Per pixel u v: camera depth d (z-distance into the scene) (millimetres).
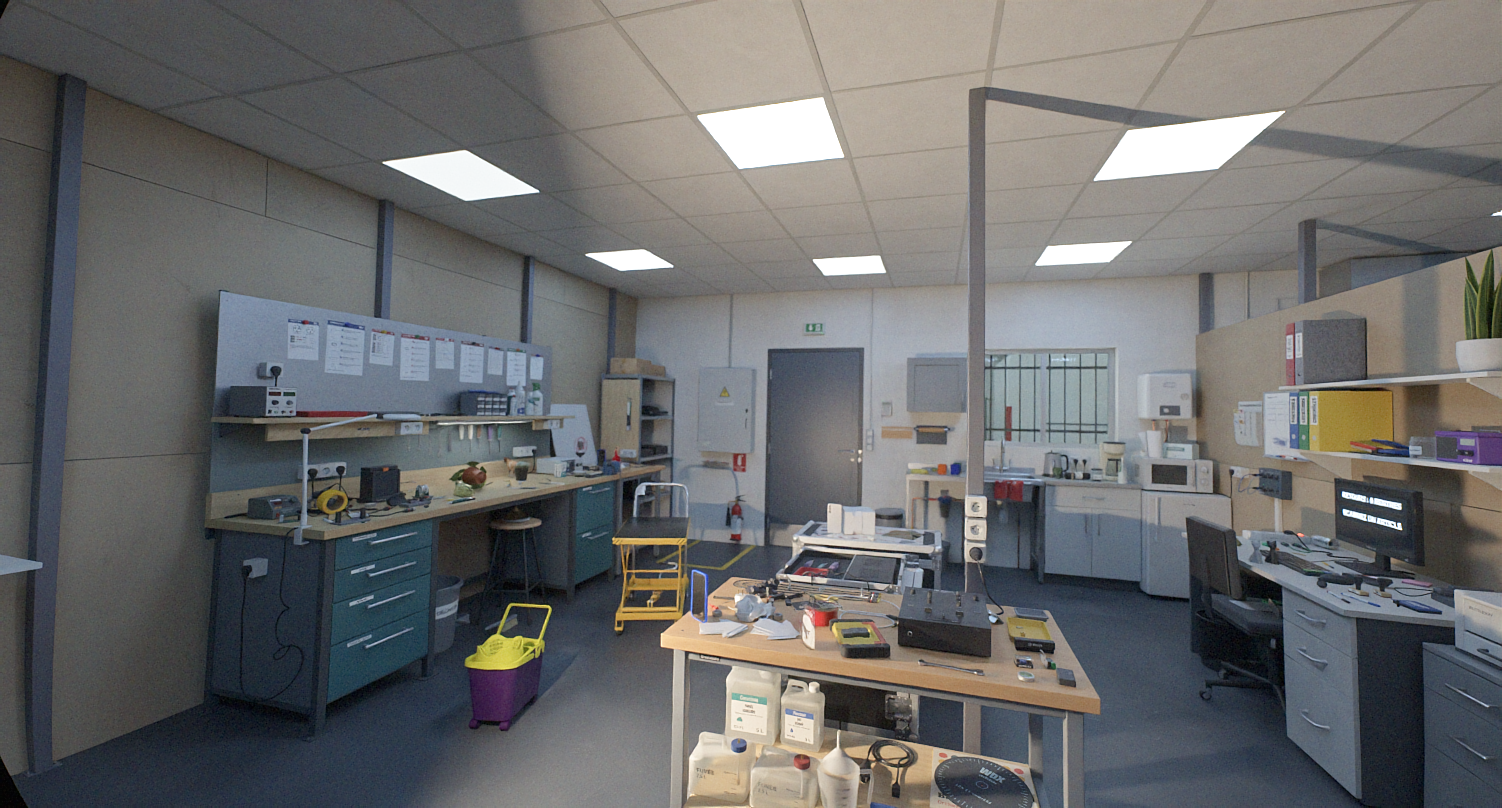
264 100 2362
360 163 2941
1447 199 3208
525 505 4228
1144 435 4655
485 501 3246
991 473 5240
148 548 2479
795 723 2022
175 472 2559
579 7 1758
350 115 2458
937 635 1622
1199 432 4806
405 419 2813
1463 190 3081
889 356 5656
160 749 2321
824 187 3163
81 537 2290
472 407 3888
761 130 2523
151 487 2485
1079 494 4684
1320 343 3052
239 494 2693
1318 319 3364
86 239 2298
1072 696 1388
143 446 2459
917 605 1764
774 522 5939
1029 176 2952
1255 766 2340
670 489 6286
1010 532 5267
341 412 2934
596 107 2349
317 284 3122
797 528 5864
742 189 3215
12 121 2100
